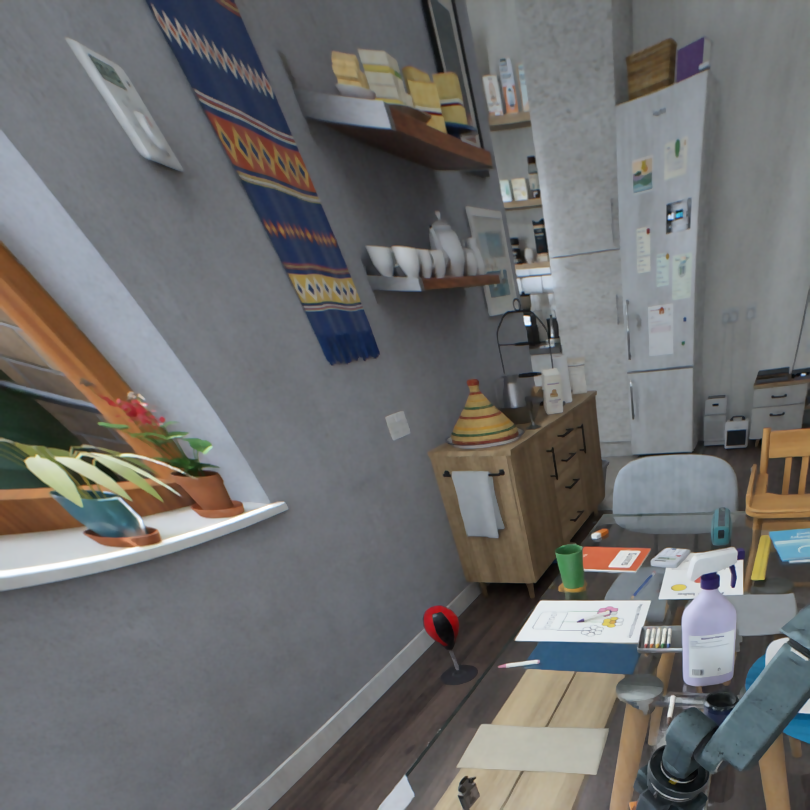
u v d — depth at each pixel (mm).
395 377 2569
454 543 3087
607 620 1354
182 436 1767
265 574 1974
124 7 1901
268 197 2091
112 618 1604
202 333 1846
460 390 3061
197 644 1778
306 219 2202
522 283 5498
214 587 1817
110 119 1799
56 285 1775
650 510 2238
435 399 2850
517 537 2979
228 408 1876
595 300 4948
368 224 2484
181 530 1766
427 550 2851
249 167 2060
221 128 2018
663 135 4391
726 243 5047
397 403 2581
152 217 1811
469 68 3265
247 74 2126
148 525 1793
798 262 5022
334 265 2288
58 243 1717
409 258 2390
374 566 2483
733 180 4896
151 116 1849
